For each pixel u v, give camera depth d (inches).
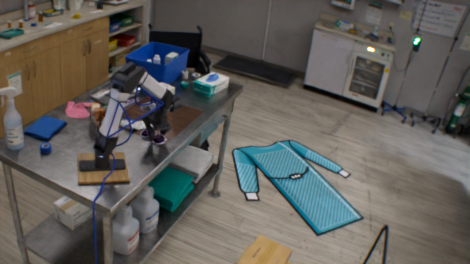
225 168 132.59
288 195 120.43
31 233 87.81
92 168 66.68
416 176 131.27
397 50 173.30
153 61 107.77
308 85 195.90
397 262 93.48
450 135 163.87
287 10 199.16
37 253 82.80
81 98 91.53
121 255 84.13
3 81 127.52
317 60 184.63
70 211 88.53
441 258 94.06
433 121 172.19
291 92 192.52
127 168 68.78
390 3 165.74
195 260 96.89
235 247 101.08
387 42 168.37
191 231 106.08
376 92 173.09
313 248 100.24
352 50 172.69
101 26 164.78
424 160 141.89
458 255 95.07
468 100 153.71
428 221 108.28
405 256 95.29
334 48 176.95
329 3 184.36
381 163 138.78
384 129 164.53
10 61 127.38
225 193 120.97
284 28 204.63
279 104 179.01
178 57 99.16
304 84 196.94
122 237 81.43
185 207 99.06
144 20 240.93
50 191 117.56
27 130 76.55
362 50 168.94
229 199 118.50
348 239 102.77
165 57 103.96
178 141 77.26
